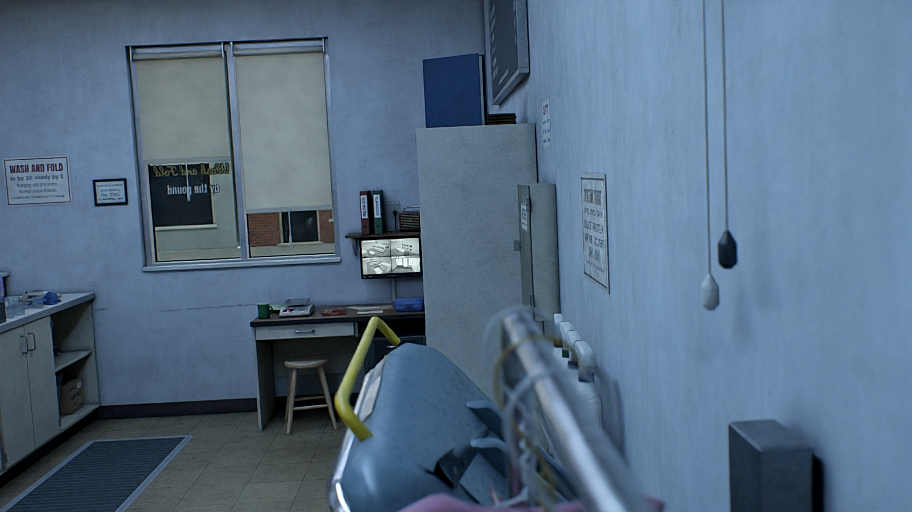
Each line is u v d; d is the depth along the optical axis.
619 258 1.908
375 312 5.961
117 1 6.202
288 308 6.037
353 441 1.042
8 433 5.059
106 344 6.420
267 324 5.864
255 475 5.085
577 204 2.451
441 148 3.369
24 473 5.320
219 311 6.415
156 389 6.458
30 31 6.209
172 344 6.430
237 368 6.456
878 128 0.764
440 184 3.382
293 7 6.230
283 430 5.964
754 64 1.051
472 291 3.422
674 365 1.490
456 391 1.423
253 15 6.230
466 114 3.465
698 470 1.376
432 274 3.413
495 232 3.403
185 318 6.415
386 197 6.365
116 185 6.314
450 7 6.252
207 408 6.474
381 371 1.350
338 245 6.464
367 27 6.253
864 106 0.787
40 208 6.322
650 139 1.579
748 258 1.104
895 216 0.743
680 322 1.439
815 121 0.890
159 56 6.252
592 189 2.177
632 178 1.741
